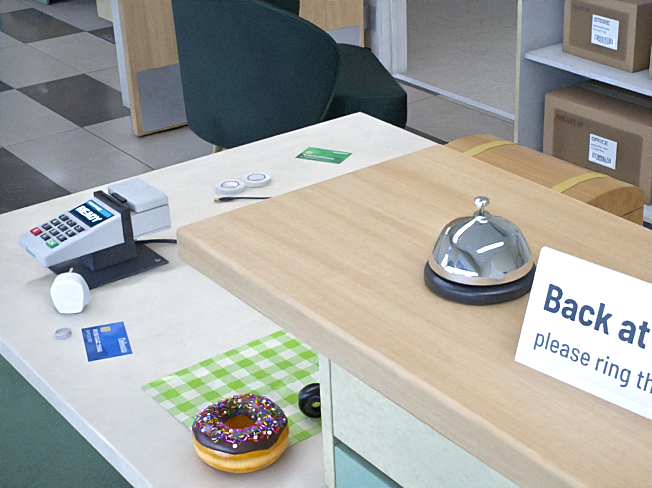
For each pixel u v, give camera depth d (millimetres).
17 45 5323
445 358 782
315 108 3042
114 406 1335
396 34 4767
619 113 3359
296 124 3049
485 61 4991
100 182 3835
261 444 1201
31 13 5845
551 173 1603
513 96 4565
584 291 743
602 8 3320
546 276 761
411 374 766
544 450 687
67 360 1428
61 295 1519
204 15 2976
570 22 3437
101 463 2078
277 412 1242
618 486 655
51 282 1616
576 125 3468
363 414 1096
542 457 682
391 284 880
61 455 2016
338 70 3026
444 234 863
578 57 3447
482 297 843
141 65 4108
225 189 1884
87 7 5937
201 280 1614
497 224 858
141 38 4073
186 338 1471
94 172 3915
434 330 816
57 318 1523
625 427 707
